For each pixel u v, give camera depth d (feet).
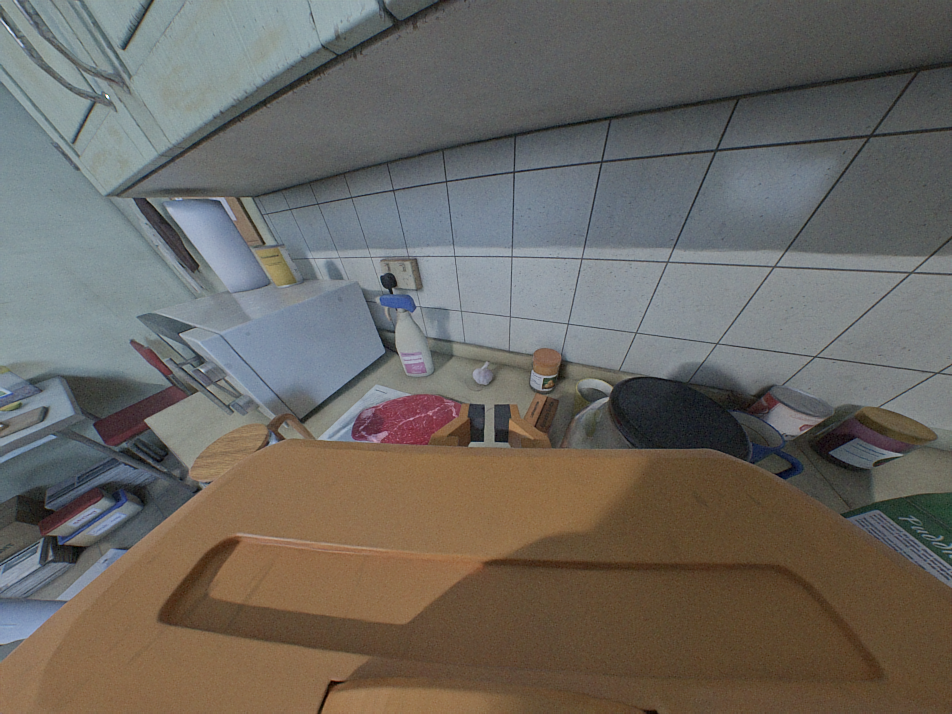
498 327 1.949
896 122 0.680
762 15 0.430
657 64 0.589
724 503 0.184
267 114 0.692
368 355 2.192
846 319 1.014
